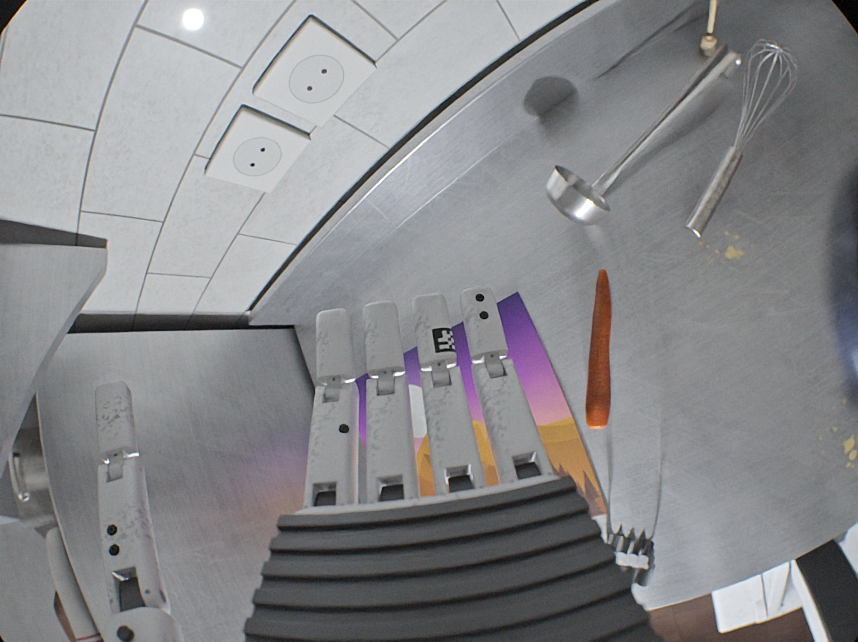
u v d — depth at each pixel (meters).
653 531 0.299
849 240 0.169
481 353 0.121
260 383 0.530
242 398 0.489
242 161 0.275
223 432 0.436
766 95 0.200
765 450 0.233
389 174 0.370
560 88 0.320
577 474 0.351
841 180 0.164
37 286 0.182
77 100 0.128
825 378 0.195
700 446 0.277
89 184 0.196
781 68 0.171
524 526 0.062
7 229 0.155
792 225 0.211
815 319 0.202
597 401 0.317
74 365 0.290
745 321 0.251
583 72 0.301
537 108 0.345
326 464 0.095
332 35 0.198
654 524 0.299
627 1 0.204
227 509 0.381
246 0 0.145
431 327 0.125
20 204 0.152
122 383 0.091
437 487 0.088
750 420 0.246
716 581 0.245
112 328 0.387
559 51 0.264
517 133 0.378
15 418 0.135
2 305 0.146
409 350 0.476
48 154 0.143
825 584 0.229
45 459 0.215
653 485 0.303
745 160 0.233
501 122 0.352
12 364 0.145
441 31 0.236
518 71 0.281
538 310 0.378
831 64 0.129
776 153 0.209
